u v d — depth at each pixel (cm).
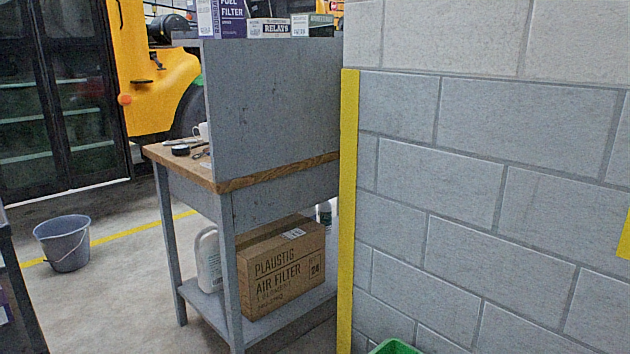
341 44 140.8
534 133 91.0
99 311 199.9
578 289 91.6
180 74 303.9
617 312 86.4
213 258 172.9
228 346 176.8
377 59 119.0
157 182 164.3
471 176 105.3
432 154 112.7
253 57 117.4
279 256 160.0
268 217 140.0
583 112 82.7
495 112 96.6
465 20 96.6
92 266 239.9
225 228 128.3
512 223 100.0
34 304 205.0
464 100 101.8
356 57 124.8
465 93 101.1
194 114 325.3
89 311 199.8
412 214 123.2
